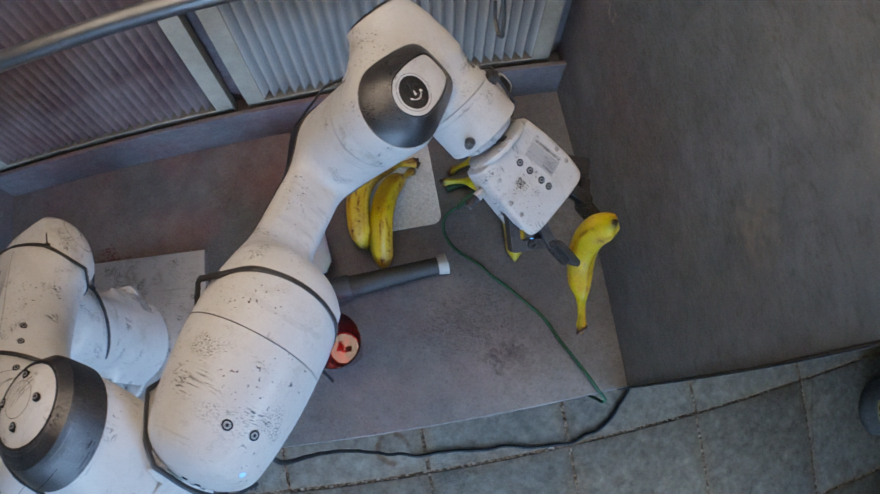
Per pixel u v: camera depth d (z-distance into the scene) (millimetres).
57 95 779
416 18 580
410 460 1661
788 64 398
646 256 779
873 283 341
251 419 385
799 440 1668
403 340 951
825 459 1649
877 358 1734
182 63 818
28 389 342
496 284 976
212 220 998
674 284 701
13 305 518
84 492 351
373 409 924
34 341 500
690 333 672
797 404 1699
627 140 775
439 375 938
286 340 411
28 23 618
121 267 955
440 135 633
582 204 709
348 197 933
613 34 744
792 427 1680
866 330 353
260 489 1631
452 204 1009
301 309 425
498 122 619
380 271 942
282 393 404
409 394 930
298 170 600
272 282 422
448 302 967
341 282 925
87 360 734
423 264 950
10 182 948
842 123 349
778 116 429
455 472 1654
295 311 422
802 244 426
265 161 1025
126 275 952
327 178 609
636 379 886
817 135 382
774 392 1710
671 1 565
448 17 842
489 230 998
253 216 1000
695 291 644
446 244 991
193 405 374
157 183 1014
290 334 414
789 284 453
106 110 859
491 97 615
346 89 543
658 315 766
